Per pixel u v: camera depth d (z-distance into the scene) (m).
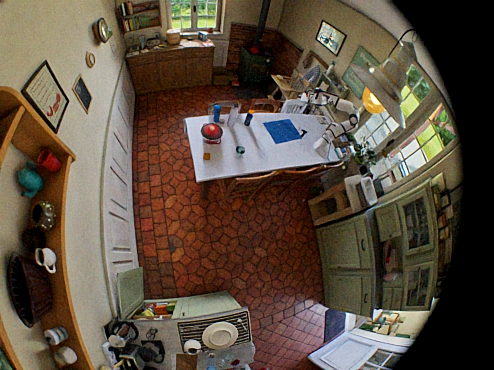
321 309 1.539
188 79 2.816
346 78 1.243
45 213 0.449
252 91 3.004
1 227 0.330
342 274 1.361
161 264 1.898
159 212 2.134
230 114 1.507
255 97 2.933
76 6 0.588
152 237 2.017
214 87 3.015
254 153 1.555
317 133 1.687
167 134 2.571
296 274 1.797
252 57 2.375
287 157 1.546
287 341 1.404
